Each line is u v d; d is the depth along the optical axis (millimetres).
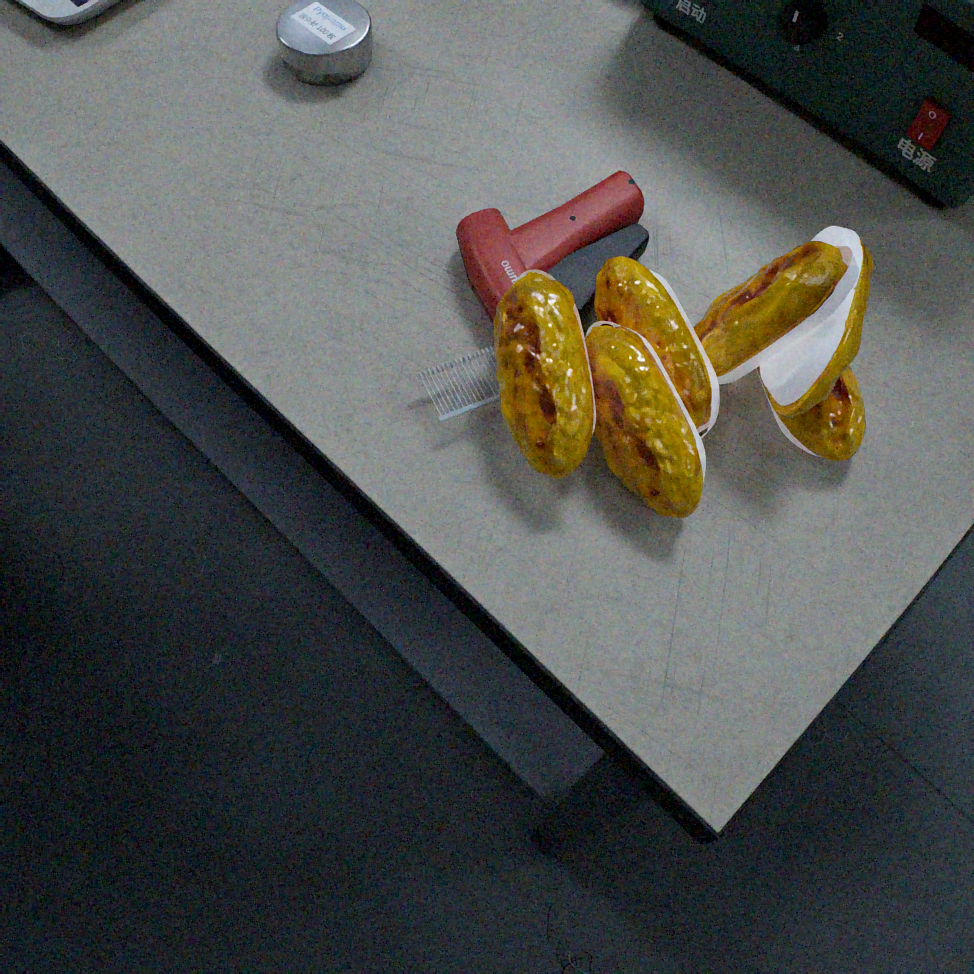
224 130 565
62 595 1241
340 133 566
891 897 1092
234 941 1058
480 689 957
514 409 442
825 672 423
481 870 1101
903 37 479
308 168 553
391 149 561
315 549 1022
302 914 1074
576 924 1077
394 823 1122
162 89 581
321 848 1107
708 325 464
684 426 428
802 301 416
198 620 1230
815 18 504
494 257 493
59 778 1134
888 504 462
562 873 1102
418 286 516
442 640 979
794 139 574
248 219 534
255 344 496
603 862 1108
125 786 1133
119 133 563
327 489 1056
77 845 1099
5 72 590
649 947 1066
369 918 1074
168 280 513
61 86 582
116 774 1139
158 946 1051
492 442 473
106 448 1342
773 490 464
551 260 498
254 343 496
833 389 461
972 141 491
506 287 484
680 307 460
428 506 455
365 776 1146
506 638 430
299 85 584
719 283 522
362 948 1059
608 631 429
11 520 1287
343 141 563
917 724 1190
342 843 1111
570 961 1057
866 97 527
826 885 1099
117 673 1196
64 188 542
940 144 510
